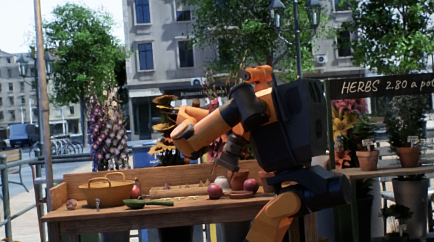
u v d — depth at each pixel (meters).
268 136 2.231
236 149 2.703
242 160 3.247
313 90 2.255
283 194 2.243
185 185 3.074
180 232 3.212
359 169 3.047
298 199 2.224
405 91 3.179
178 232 3.209
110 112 3.226
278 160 2.235
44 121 3.192
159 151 3.194
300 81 2.183
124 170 3.099
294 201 2.221
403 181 3.418
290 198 2.228
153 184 3.107
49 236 2.582
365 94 3.167
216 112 2.159
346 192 2.200
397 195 3.347
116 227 2.608
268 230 2.302
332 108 3.329
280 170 2.279
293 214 2.250
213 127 2.154
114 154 3.270
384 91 3.173
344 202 2.187
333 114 3.286
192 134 2.182
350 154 3.333
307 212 2.252
